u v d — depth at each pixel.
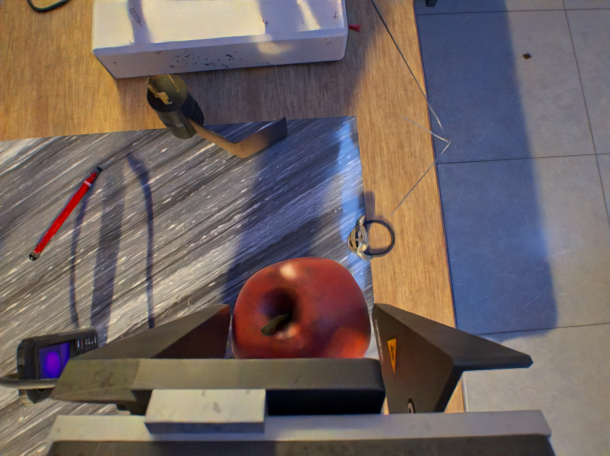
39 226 0.499
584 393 1.233
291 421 0.076
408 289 0.491
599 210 1.331
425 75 1.405
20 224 0.499
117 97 0.529
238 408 0.073
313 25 0.469
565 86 1.404
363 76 0.537
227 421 0.071
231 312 0.484
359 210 0.506
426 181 0.514
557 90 1.401
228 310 0.180
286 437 0.073
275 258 0.495
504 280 1.289
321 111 0.528
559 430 1.214
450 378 0.089
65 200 0.504
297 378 0.078
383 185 0.512
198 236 0.498
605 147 1.368
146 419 0.071
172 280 0.489
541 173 1.350
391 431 0.074
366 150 0.520
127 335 0.478
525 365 0.087
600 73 1.414
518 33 1.437
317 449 0.071
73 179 0.509
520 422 0.076
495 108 1.387
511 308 1.275
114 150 0.516
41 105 0.527
